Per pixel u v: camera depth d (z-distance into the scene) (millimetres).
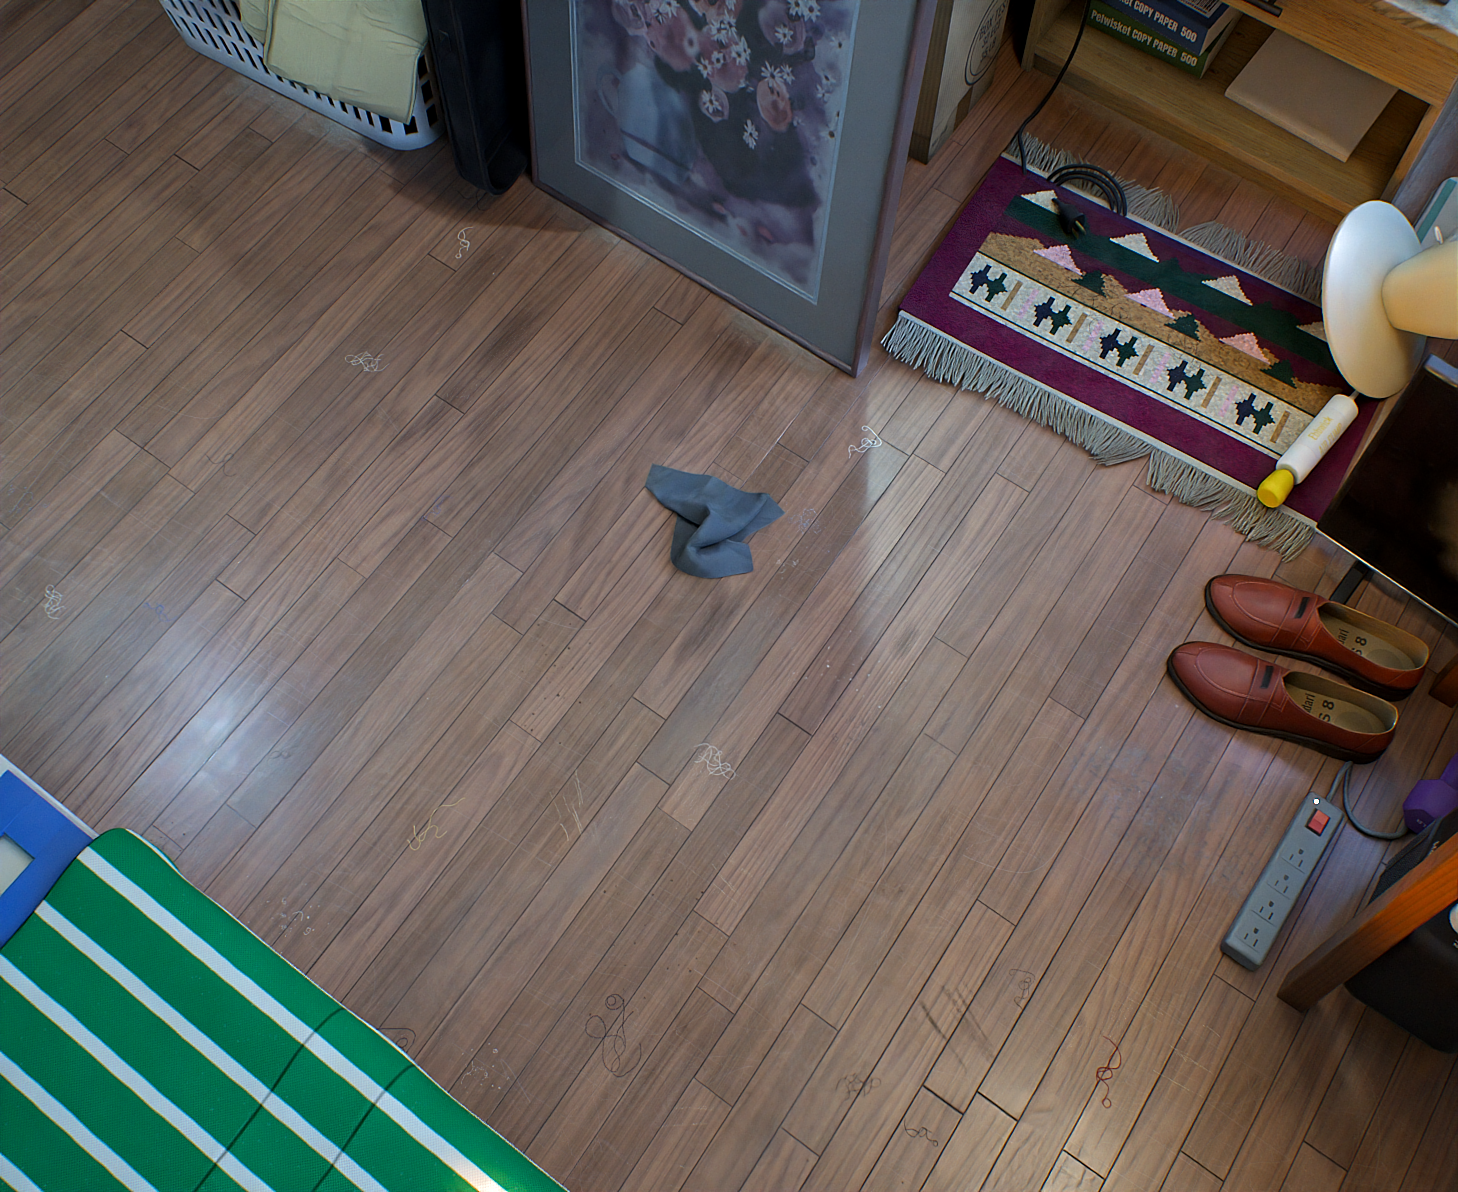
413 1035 1800
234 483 2136
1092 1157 1749
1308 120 2371
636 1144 1749
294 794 1932
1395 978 1710
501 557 2089
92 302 2273
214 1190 1010
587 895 1879
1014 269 2300
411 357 2235
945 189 2392
